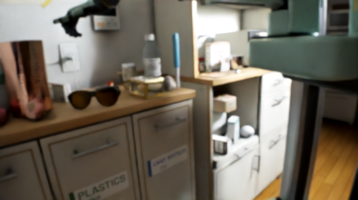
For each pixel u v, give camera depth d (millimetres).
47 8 768
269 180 1374
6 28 687
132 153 618
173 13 955
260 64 575
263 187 1327
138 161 636
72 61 857
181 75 992
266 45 538
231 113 1296
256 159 1193
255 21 1467
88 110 560
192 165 802
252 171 1184
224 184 1011
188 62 936
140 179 651
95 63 930
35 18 747
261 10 1415
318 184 1425
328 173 1537
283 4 525
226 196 1042
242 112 1230
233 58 981
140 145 632
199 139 975
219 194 997
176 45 876
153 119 650
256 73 1050
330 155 1790
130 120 598
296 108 824
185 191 798
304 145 841
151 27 1090
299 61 423
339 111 2443
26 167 436
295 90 822
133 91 736
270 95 1186
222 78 878
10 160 412
